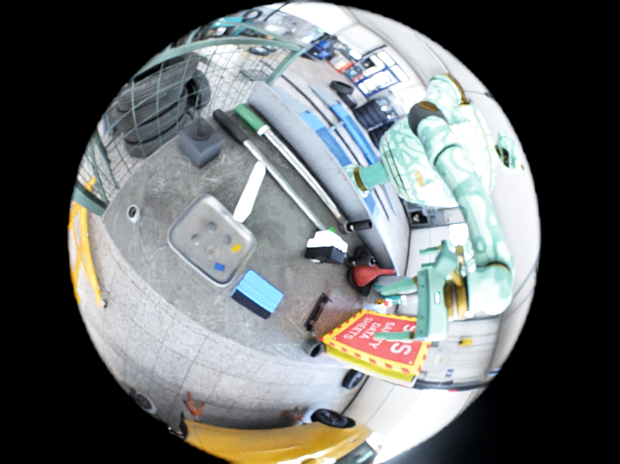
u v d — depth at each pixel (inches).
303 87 70.04
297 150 14.95
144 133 13.96
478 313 51.19
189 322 29.49
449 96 3.41
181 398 15.05
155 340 19.97
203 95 23.02
